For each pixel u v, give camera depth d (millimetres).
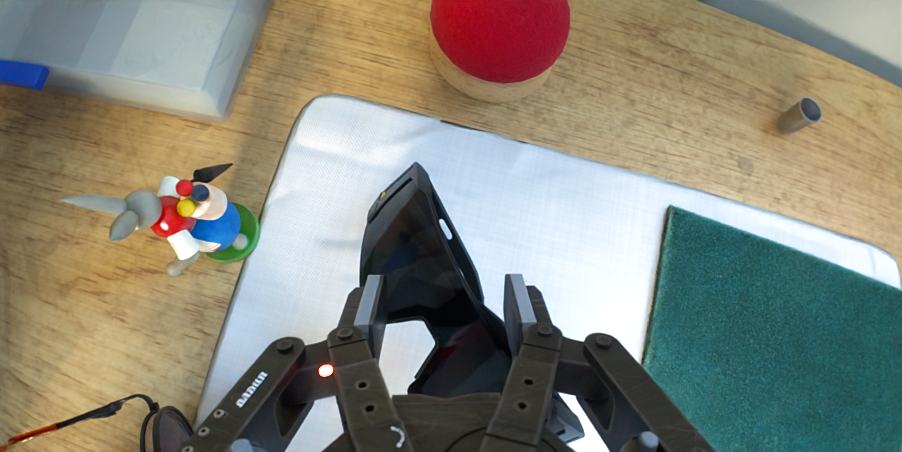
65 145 224
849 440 234
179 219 171
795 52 308
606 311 240
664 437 113
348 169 241
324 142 243
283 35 257
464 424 119
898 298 261
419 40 267
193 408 203
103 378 200
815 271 257
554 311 236
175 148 232
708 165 272
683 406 227
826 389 240
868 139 298
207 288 218
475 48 224
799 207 275
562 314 236
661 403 124
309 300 222
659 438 113
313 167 239
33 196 215
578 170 259
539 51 228
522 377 127
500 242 242
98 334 205
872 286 261
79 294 208
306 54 255
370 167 242
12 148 219
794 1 330
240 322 215
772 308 248
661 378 229
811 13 335
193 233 183
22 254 208
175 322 212
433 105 258
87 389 198
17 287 203
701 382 231
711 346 237
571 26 284
